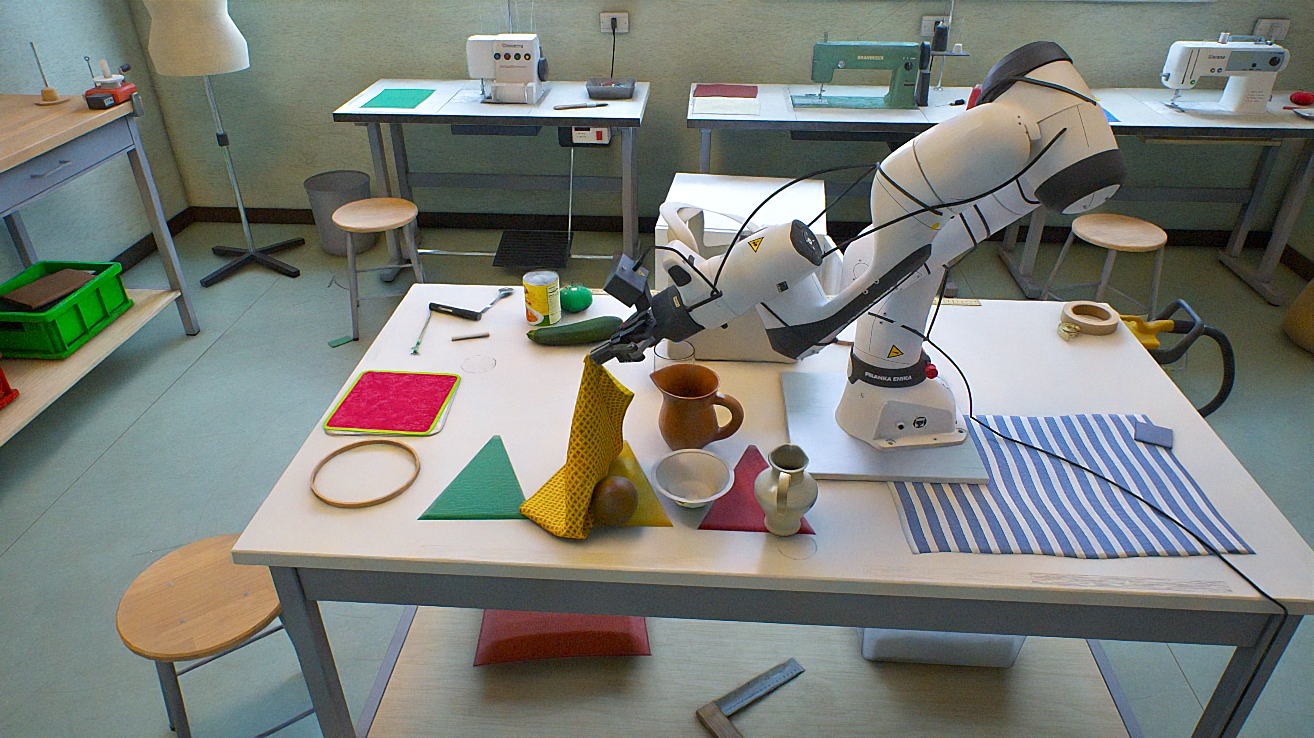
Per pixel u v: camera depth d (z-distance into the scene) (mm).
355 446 1491
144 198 3059
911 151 1053
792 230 1107
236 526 2424
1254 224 4006
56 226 3440
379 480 1416
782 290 1133
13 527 2421
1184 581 1221
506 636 1779
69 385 2695
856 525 1321
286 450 2724
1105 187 1012
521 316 1900
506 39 3377
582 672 1780
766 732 1660
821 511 1349
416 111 3323
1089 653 1820
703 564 1251
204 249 4055
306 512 1349
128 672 2000
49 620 2133
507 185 3873
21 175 2475
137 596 1601
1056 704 1713
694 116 3258
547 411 1585
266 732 1677
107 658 2034
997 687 1747
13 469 2644
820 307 1177
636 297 1163
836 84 3803
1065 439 1507
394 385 1652
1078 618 1287
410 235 3434
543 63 3436
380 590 1354
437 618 1904
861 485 1403
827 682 1758
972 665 1788
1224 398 2638
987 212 1198
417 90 3596
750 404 1604
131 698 1940
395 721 1682
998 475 1423
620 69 3830
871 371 1426
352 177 4056
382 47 3848
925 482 1407
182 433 2802
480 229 4257
